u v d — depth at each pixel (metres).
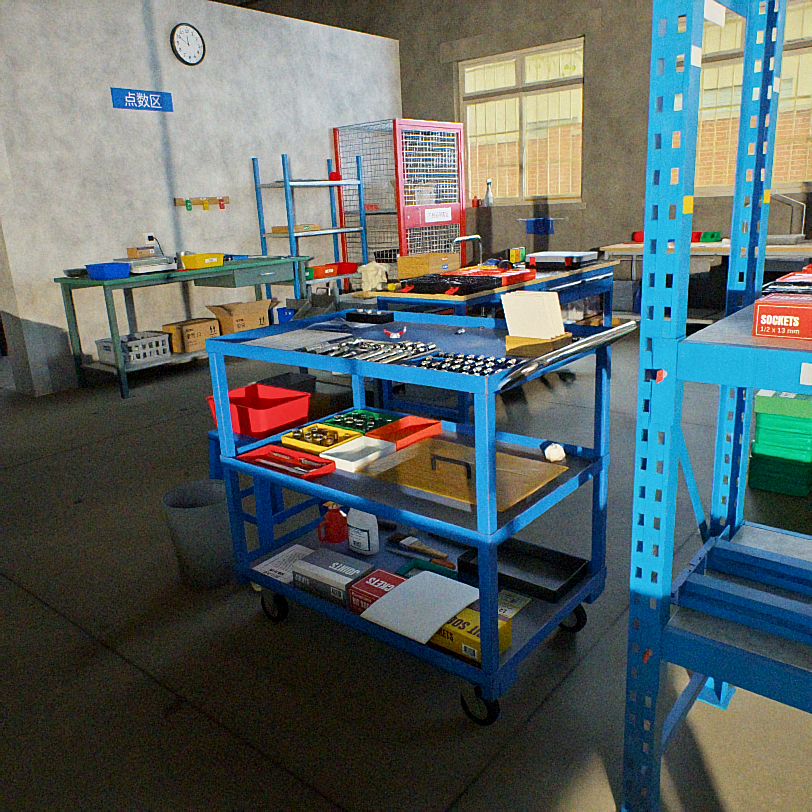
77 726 1.717
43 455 3.720
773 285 2.838
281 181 6.060
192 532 2.238
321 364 1.618
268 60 6.102
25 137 4.695
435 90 7.173
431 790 1.476
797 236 5.239
